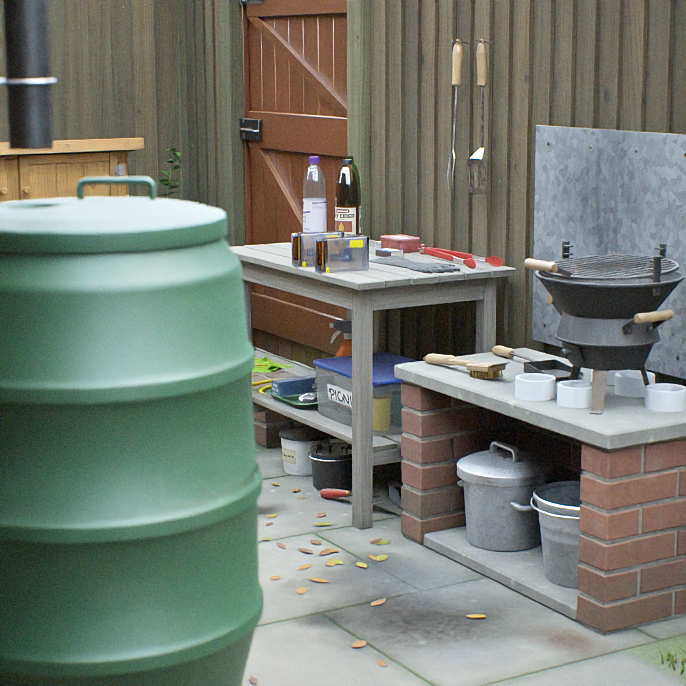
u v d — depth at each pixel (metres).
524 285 4.528
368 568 4.112
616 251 4.124
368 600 3.876
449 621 3.729
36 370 2.148
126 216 2.216
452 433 4.296
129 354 2.161
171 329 2.190
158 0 6.361
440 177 4.872
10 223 2.181
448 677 3.401
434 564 4.144
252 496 2.354
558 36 4.296
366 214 5.267
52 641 2.209
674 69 3.911
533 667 3.453
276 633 3.661
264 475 5.014
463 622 3.723
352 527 4.467
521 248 4.528
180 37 6.409
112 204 2.347
